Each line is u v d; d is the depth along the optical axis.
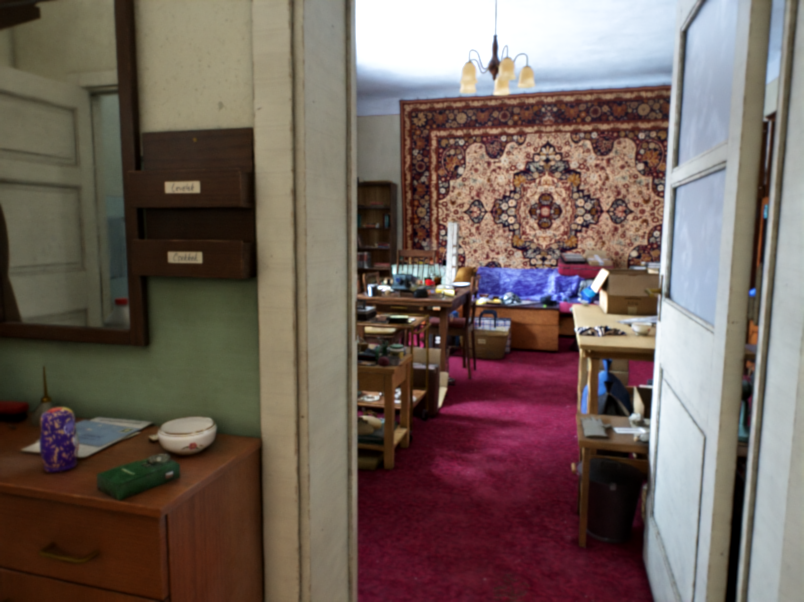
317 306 1.222
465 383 4.819
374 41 5.854
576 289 7.026
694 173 1.622
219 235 1.198
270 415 1.208
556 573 2.140
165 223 1.230
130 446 1.166
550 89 7.447
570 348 6.212
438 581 2.086
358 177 7.988
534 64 6.618
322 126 1.211
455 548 2.304
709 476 1.343
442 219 8.003
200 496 1.021
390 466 3.061
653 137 7.174
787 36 1.093
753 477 1.195
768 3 1.168
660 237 7.272
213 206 1.140
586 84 7.318
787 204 1.090
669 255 1.986
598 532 2.371
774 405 1.114
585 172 7.434
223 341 1.232
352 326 1.404
